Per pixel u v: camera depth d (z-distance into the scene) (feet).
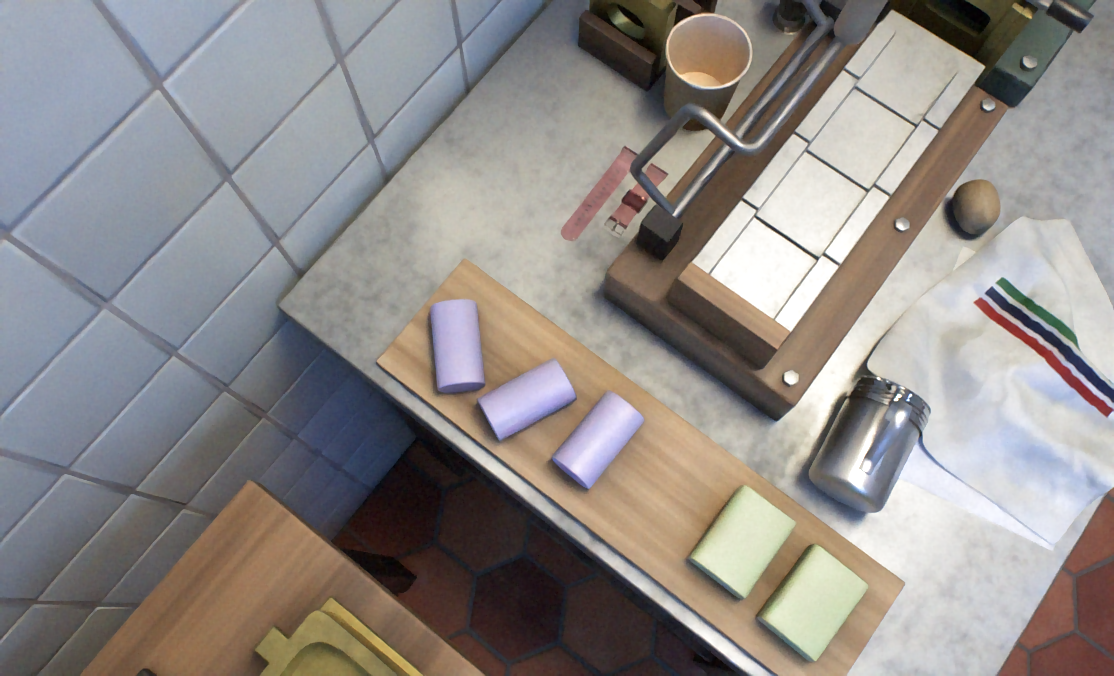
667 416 2.772
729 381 2.777
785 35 3.192
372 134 2.841
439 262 2.955
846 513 2.729
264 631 2.479
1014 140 3.077
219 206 2.396
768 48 3.178
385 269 2.948
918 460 2.773
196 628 2.481
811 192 2.673
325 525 5.116
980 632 2.634
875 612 2.612
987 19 2.867
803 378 2.613
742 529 2.587
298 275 3.010
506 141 3.077
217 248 2.508
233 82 2.135
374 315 2.904
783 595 2.540
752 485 2.714
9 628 2.857
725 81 3.078
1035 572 2.681
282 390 3.470
